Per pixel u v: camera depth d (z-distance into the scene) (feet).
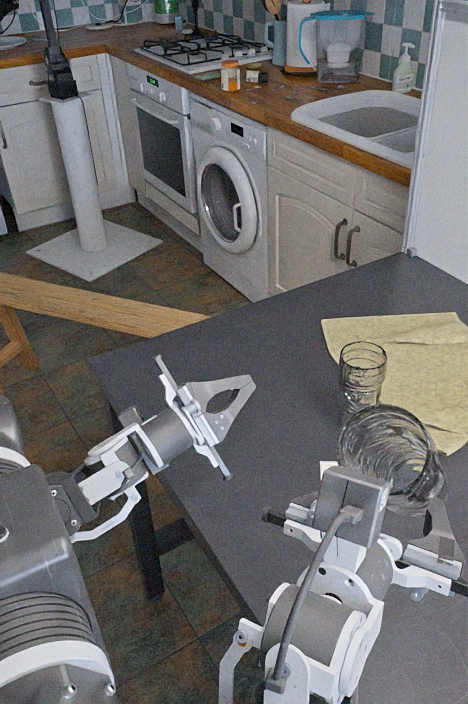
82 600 1.416
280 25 8.919
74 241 11.452
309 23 8.297
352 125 7.653
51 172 11.488
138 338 9.022
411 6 7.610
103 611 5.654
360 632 1.292
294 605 1.177
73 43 10.980
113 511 6.545
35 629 1.277
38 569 1.334
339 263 7.269
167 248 11.214
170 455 2.478
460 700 2.416
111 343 8.946
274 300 4.732
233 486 3.293
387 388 3.855
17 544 1.351
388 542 1.553
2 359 7.919
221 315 4.594
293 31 8.413
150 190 11.534
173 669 5.219
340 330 4.364
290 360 4.136
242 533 3.055
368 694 2.442
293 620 1.172
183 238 11.506
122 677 5.183
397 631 2.638
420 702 2.414
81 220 10.753
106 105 11.424
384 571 1.503
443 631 2.632
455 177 4.587
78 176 10.280
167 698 5.039
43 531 1.376
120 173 12.203
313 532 1.678
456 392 3.803
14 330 7.947
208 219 9.551
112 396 3.912
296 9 8.239
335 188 6.866
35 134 11.018
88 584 5.877
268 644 1.294
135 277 10.426
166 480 3.350
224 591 5.766
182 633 5.462
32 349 8.898
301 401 3.808
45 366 8.571
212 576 5.894
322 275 7.650
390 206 6.223
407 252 5.202
